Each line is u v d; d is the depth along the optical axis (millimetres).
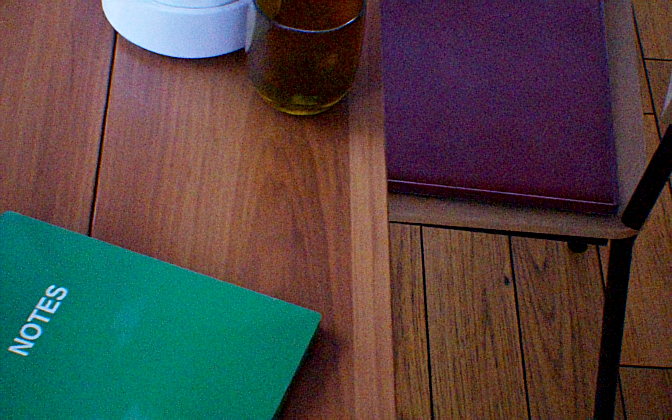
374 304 1009
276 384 943
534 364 1948
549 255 2075
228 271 1016
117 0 1135
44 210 1037
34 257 993
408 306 1992
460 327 1977
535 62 1611
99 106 1109
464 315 1991
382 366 975
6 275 981
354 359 977
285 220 1051
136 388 932
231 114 1116
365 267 1029
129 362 944
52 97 1110
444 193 1483
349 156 1098
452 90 1570
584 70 1613
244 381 943
